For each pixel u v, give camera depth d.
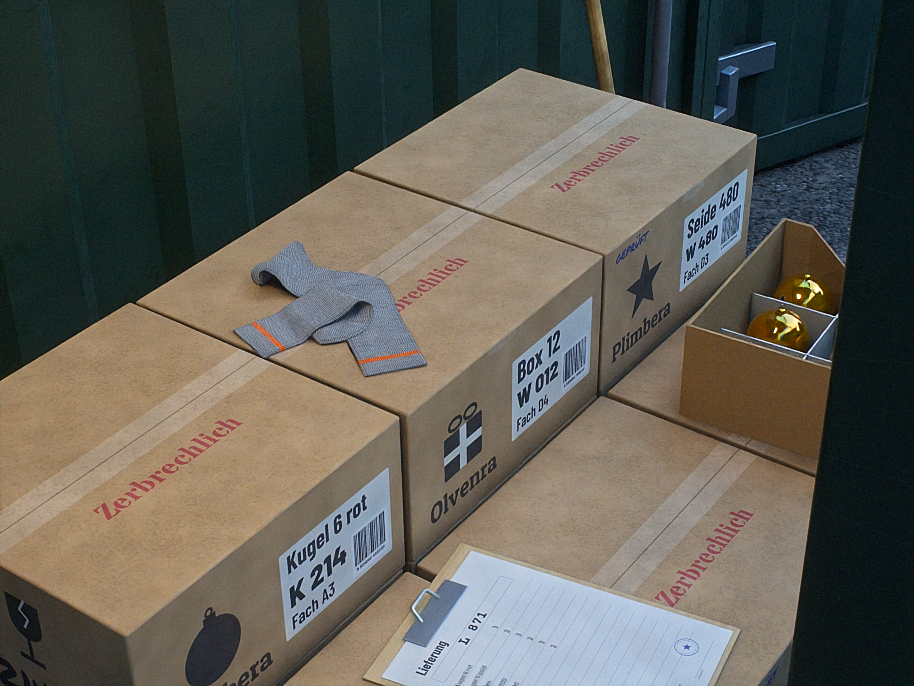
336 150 2.279
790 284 2.071
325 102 2.233
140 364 1.719
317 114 2.238
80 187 1.921
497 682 1.597
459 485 1.782
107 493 1.538
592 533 1.789
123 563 1.455
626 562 1.749
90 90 1.884
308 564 1.584
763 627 1.664
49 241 1.877
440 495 1.753
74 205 1.905
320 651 1.641
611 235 1.939
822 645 0.683
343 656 1.635
